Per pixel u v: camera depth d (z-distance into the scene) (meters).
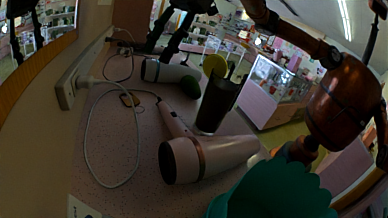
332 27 1.866
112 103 0.318
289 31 0.424
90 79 0.189
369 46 0.220
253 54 5.465
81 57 0.212
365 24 0.611
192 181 0.179
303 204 0.130
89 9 0.218
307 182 0.136
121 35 0.641
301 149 0.632
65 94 0.144
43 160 0.084
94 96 0.316
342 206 0.452
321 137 0.473
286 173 0.156
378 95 0.189
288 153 0.707
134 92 0.380
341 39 1.989
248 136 0.269
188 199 0.189
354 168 0.561
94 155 0.198
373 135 0.434
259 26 0.459
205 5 0.255
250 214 0.176
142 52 0.658
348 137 0.348
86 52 0.235
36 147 0.076
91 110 0.271
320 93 0.502
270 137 1.752
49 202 0.065
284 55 4.330
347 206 0.405
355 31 1.070
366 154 0.459
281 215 0.157
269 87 1.857
